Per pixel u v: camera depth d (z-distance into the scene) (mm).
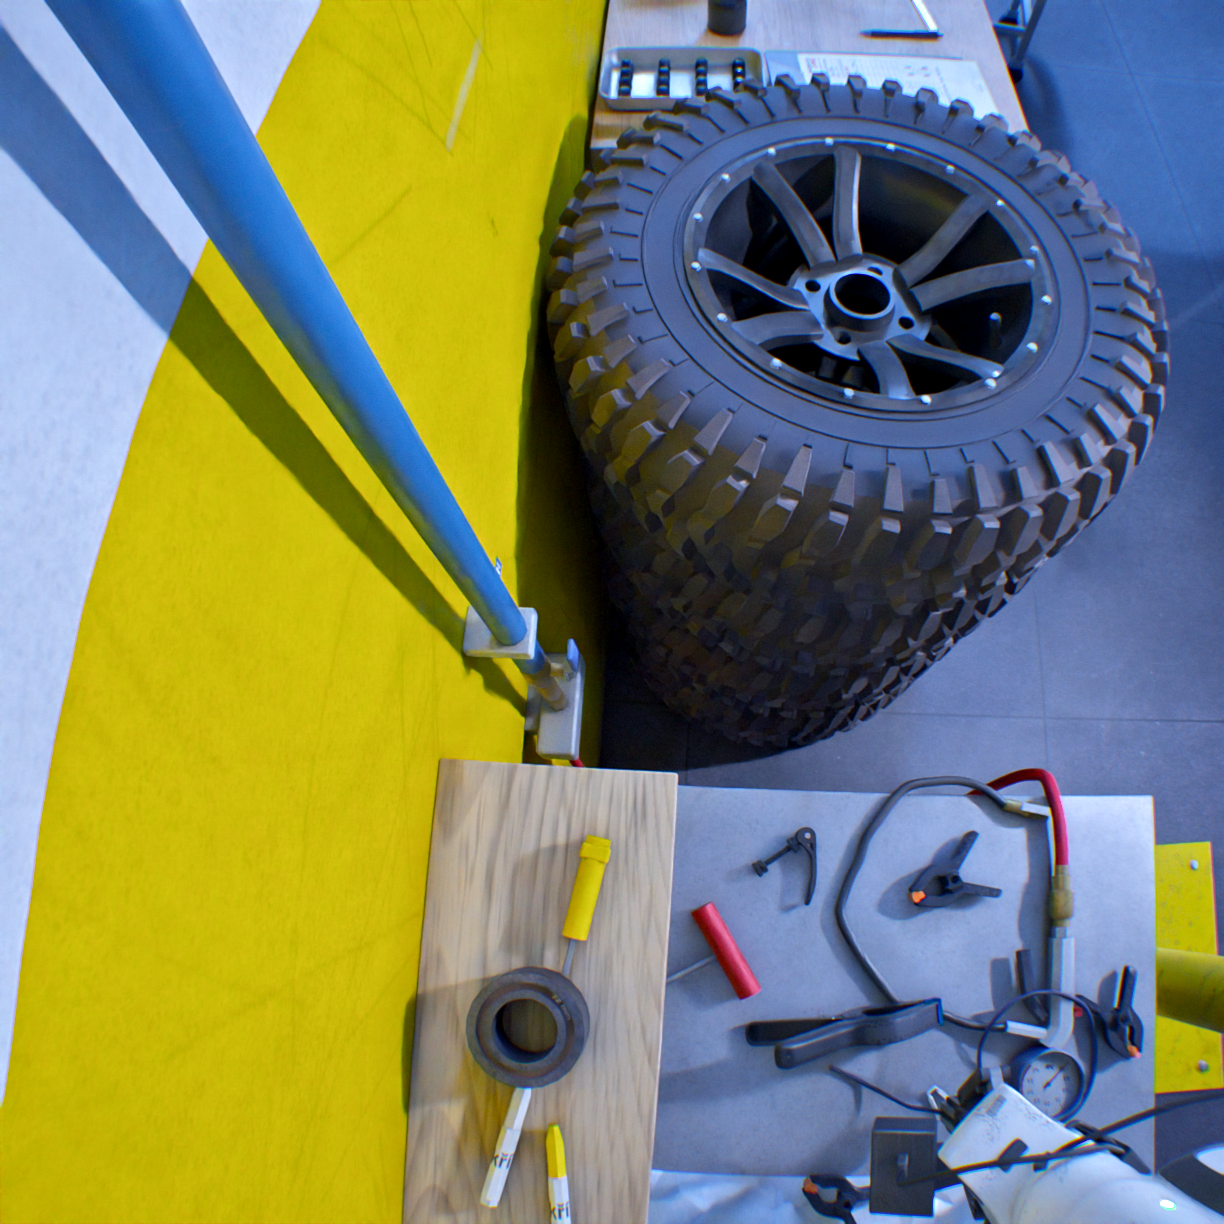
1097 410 633
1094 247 701
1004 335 739
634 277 729
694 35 1081
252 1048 275
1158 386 649
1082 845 669
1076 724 1563
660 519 818
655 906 485
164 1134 213
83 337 179
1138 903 646
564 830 504
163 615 227
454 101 456
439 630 518
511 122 608
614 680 1684
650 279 732
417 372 445
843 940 668
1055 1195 355
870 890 679
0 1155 150
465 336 535
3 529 159
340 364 251
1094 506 646
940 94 999
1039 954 644
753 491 663
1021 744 1563
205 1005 246
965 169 756
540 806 510
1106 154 2053
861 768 1583
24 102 145
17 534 164
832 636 900
